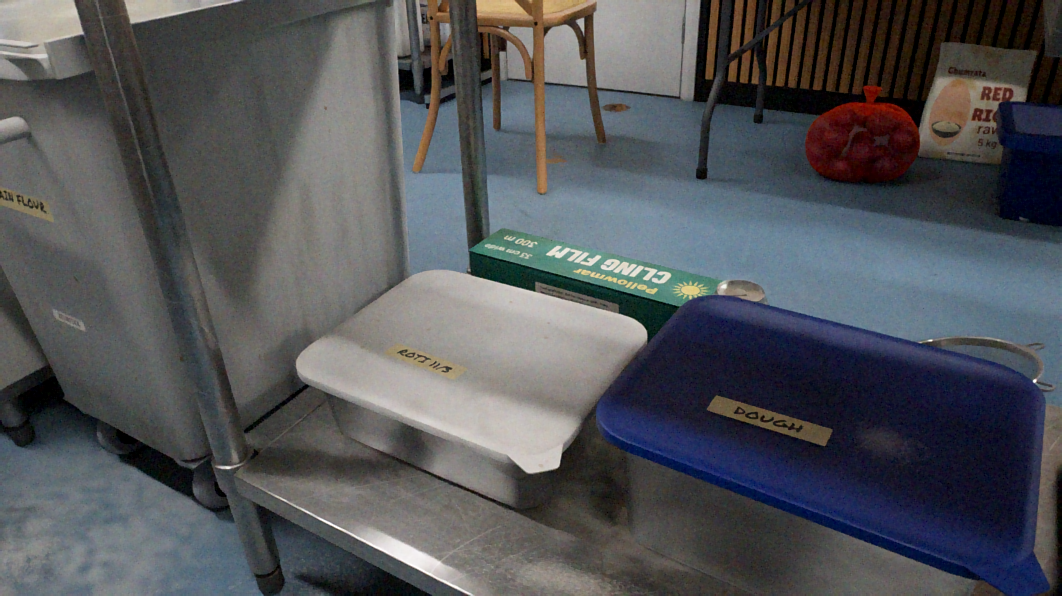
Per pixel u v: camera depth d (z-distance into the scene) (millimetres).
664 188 2046
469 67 1038
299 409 917
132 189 670
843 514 533
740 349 721
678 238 1774
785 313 771
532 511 754
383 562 727
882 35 2345
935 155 2143
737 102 2684
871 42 2381
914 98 2376
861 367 686
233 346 968
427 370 802
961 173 2048
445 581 685
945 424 612
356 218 1110
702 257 1685
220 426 801
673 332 751
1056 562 667
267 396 1047
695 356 714
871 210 1863
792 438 608
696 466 584
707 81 2707
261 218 952
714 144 2340
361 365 816
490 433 708
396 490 789
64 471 1162
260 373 1023
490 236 1116
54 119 726
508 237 1110
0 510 1093
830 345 719
